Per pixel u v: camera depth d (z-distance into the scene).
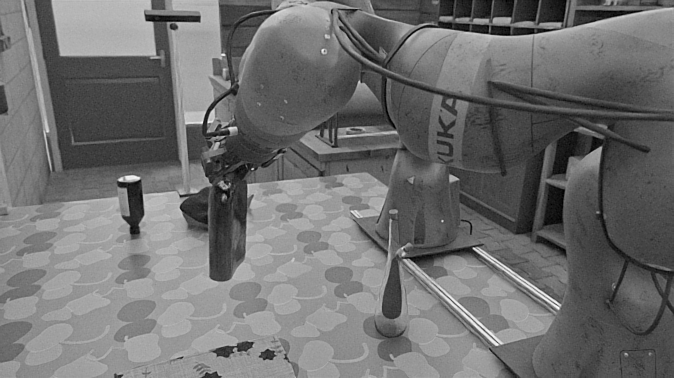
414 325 1.137
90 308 1.169
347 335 1.096
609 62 0.440
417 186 1.418
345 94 0.571
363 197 1.882
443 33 0.508
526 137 0.474
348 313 1.173
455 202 1.565
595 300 0.847
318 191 1.930
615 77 0.440
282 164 2.882
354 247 1.492
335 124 2.335
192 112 7.541
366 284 1.297
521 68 0.458
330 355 1.032
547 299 1.216
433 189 1.423
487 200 3.990
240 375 0.970
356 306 1.201
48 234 1.525
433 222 1.439
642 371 0.835
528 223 3.767
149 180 4.668
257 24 4.704
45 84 4.572
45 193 4.294
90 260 1.381
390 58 0.522
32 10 4.370
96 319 1.130
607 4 3.072
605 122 0.486
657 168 0.415
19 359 1.004
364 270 1.365
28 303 1.184
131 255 1.412
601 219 0.483
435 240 1.443
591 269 0.842
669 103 0.416
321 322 1.138
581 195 0.828
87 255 1.407
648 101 0.428
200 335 1.084
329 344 1.065
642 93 0.431
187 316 1.147
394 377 0.977
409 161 1.452
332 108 0.578
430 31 0.518
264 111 0.593
